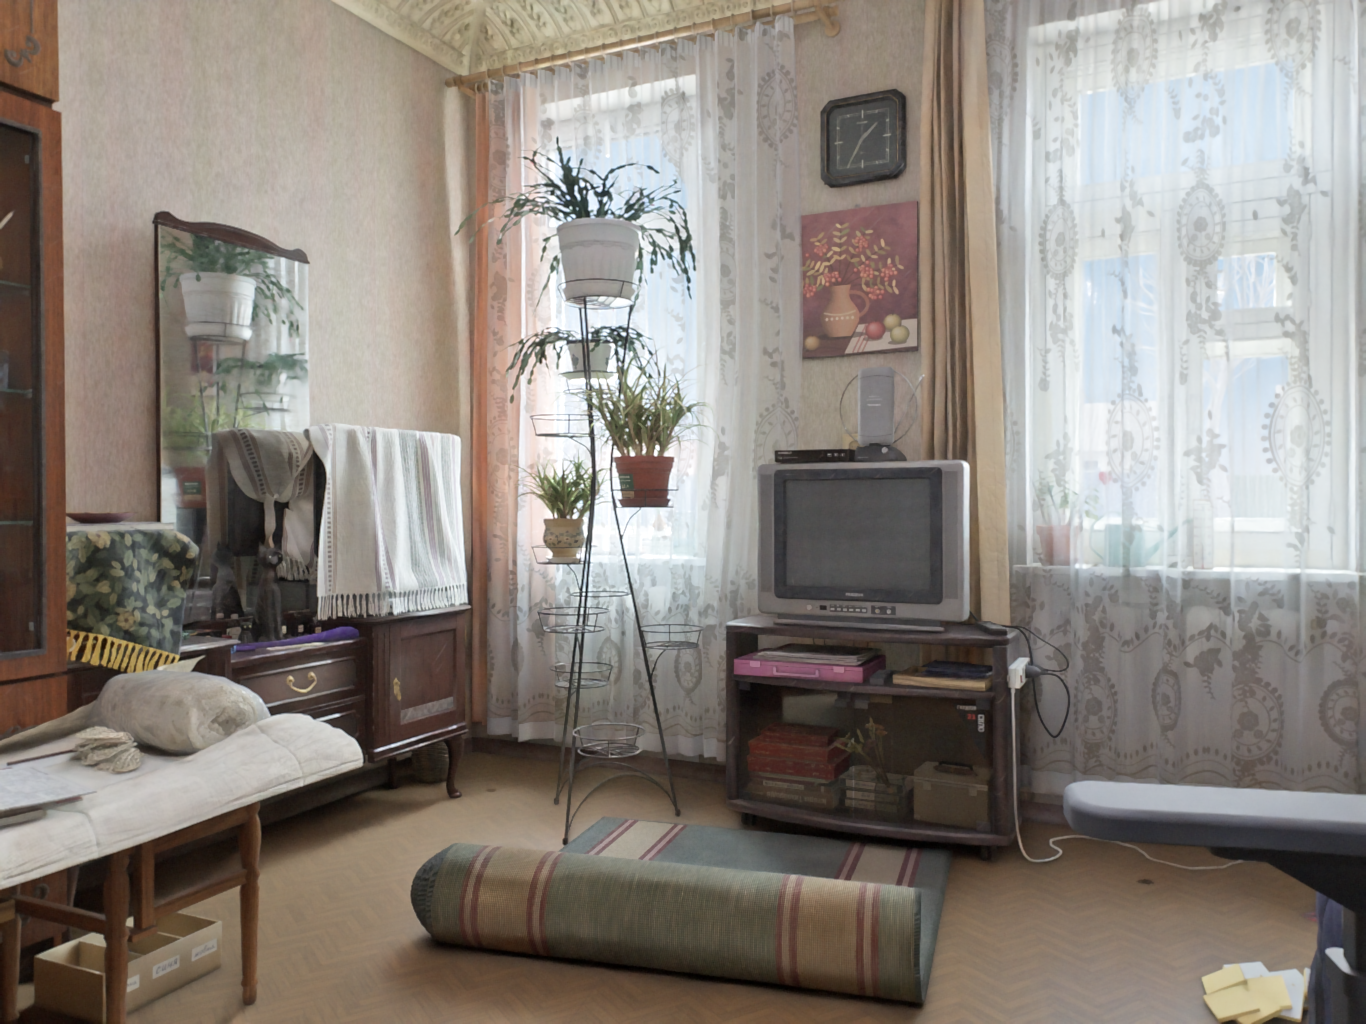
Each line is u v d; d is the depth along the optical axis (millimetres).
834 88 3458
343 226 3501
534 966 2201
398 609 3171
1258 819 704
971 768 2902
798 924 2046
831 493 2990
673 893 2139
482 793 3503
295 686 2849
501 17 3834
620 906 2146
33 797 1567
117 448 2766
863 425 3019
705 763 3669
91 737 1899
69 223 2652
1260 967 2123
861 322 3406
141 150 2833
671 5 3644
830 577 2993
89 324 2698
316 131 3395
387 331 3690
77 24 2675
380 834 3078
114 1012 1784
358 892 2623
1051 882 2676
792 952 2033
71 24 2661
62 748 2028
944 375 3129
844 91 3444
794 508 3039
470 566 4113
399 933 2373
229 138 3090
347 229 3517
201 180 3002
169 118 2910
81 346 2678
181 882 2704
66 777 1810
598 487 3294
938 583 2846
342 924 2426
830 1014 1992
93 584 2314
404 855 2894
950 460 2844
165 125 2899
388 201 3697
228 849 2957
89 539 2310
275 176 3243
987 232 3084
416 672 3260
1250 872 2752
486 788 3564
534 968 2191
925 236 3141
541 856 2285
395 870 2777
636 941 2123
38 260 2130
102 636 2305
